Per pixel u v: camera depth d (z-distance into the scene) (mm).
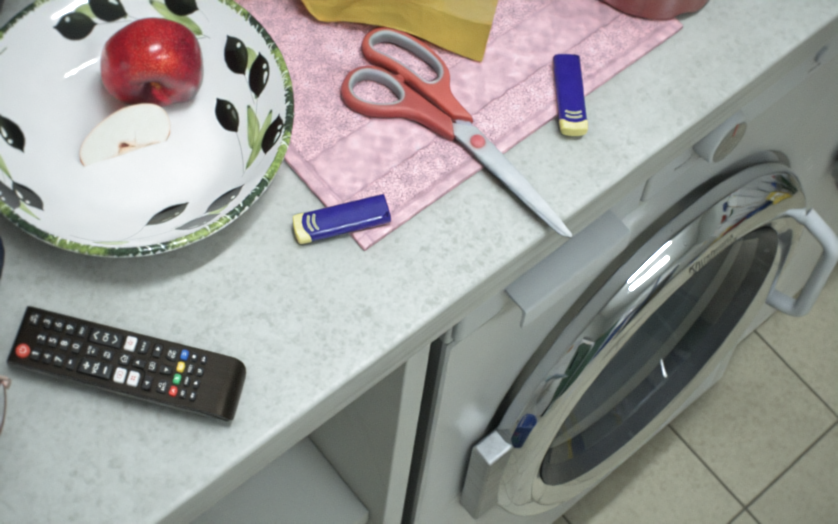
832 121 1566
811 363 2094
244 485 1416
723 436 2021
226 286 1003
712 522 1953
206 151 1047
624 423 1694
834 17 1187
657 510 1955
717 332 1693
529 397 1387
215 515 1398
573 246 1221
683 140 1124
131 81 1018
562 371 1369
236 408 947
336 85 1093
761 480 1992
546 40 1135
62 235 964
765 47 1160
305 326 993
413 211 1042
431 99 1084
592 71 1123
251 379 969
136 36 1008
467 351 1243
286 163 1060
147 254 958
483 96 1101
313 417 977
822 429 2041
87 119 1052
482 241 1041
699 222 1372
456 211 1052
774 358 2092
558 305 1330
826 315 2138
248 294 1001
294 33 1115
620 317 1355
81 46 1071
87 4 1071
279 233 1029
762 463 2005
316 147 1063
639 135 1103
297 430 973
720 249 1395
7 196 977
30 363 938
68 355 944
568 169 1080
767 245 1582
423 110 1075
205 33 1078
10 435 931
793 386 2072
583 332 1357
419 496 1432
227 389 943
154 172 1034
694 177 1360
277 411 959
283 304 1000
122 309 986
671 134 1106
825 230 1567
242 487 1415
